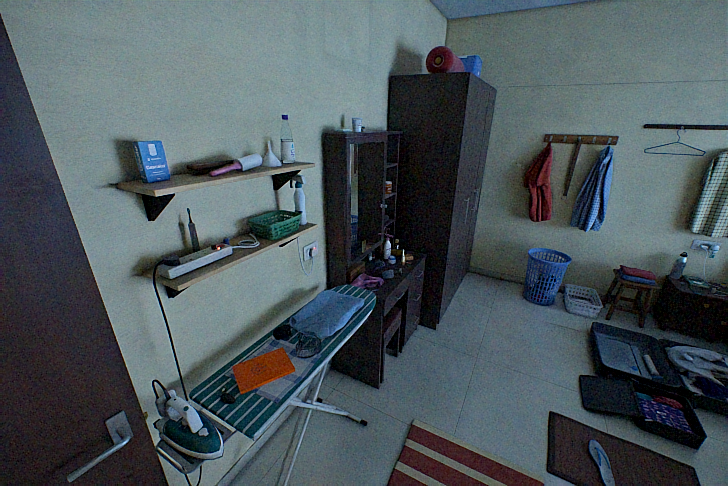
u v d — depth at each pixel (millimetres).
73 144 829
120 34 871
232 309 1422
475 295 3426
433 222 2512
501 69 3103
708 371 2233
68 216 654
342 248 1944
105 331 758
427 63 2241
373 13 1968
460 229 2849
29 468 699
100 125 871
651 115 2698
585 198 3075
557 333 2829
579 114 2931
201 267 1079
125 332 1035
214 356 1383
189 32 1030
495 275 3816
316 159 1748
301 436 1575
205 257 1084
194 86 1078
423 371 2372
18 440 672
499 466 1717
